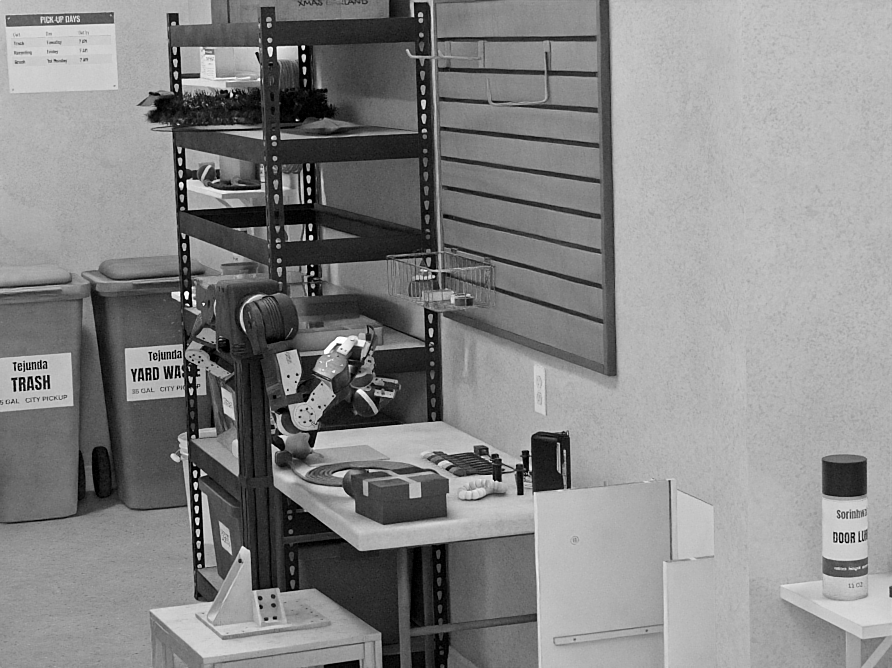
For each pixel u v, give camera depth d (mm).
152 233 8868
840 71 3266
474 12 5539
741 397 3299
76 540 8044
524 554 5540
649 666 4400
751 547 3315
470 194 5677
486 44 5472
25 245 8717
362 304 6755
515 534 4846
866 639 3395
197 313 6897
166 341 8395
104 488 8686
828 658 3379
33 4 8614
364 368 4944
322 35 5839
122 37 8737
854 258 3310
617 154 4791
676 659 3738
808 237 3282
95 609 7073
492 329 5576
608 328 4865
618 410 4891
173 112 6490
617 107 4772
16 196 8683
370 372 4938
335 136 5933
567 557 4317
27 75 8638
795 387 3306
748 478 3299
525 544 5528
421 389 6251
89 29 8691
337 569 6120
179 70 6958
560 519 4303
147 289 8312
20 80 8632
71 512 8410
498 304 5529
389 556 6161
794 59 3240
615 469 4933
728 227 3298
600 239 4867
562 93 5017
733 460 3341
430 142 5965
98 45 8709
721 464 3382
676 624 3730
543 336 5246
